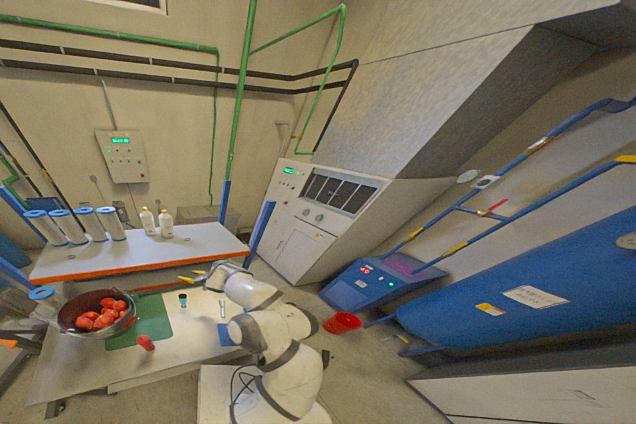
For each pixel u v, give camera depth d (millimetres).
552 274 885
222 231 1401
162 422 1283
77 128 1933
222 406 709
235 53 1785
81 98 1765
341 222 1574
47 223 1025
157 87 1837
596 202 1000
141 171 2323
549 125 1051
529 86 933
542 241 1168
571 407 863
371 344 1813
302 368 308
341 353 1729
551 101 1028
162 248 1177
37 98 1695
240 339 360
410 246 1760
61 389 749
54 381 771
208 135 2300
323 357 1619
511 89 921
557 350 1078
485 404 1118
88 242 1203
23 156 2006
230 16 1597
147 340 769
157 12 1517
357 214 1469
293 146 2597
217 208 2959
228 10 1568
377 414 1359
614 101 792
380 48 1113
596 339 1059
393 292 1591
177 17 1531
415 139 1092
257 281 440
